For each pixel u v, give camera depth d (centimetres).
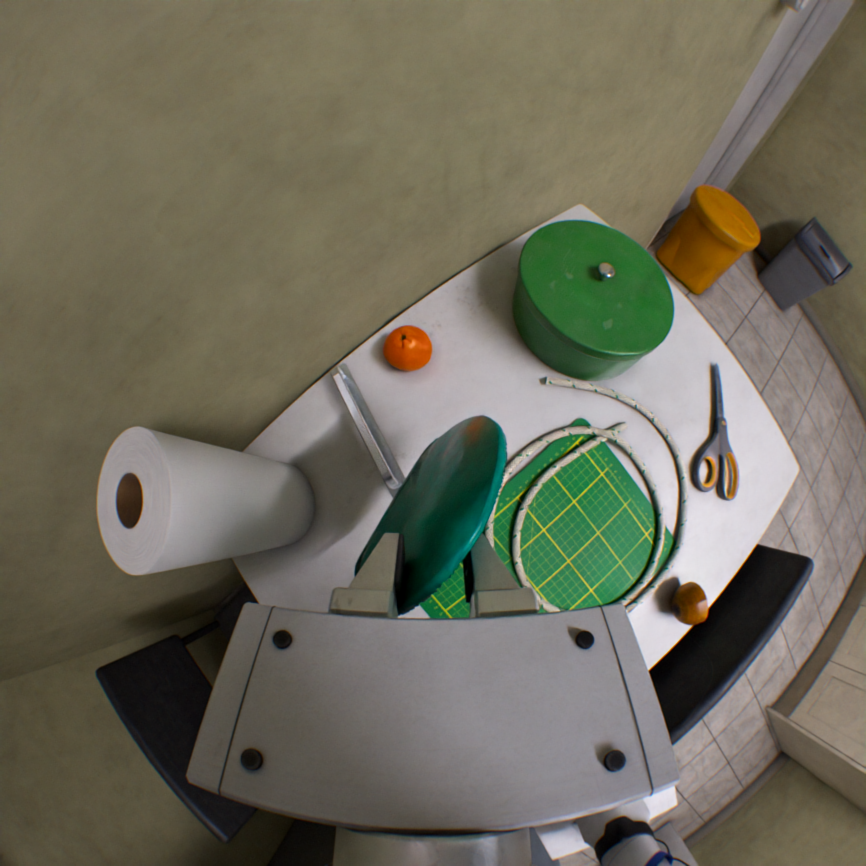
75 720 33.2
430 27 10.6
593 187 41.8
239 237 19.3
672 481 34.8
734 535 32.5
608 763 5.1
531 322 33.9
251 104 10.9
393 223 28.7
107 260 12.5
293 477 35.9
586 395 37.4
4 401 11.0
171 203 13.1
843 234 52.6
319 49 9.6
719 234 75.8
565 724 6.4
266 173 16.1
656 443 35.6
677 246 99.3
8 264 6.7
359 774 5.5
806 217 66.4
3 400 10.9
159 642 48.4
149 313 18.3
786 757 63.5
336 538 38.5
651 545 33.8
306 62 10.1
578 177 37.2
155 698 38.7
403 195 25.9
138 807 30.1
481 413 38.6
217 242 18.3
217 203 15.6
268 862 41.0
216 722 6.0
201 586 77.7
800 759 52.8
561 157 31.2
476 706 7.1
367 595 11.2
